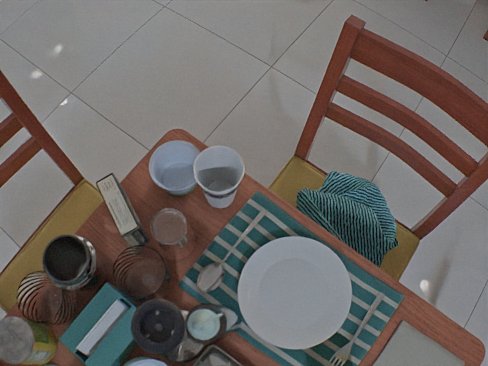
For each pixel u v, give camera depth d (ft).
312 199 3.511
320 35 6.312
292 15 6.449
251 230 2.574
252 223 2.552
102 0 6.500
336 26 6.399
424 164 3.078
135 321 1.603
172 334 1.642
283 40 6.243
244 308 2.334
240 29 6.299
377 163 5.522
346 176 3.774
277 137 5.615
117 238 2.536
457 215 5.278
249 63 6.056
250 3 6.519
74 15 6.370
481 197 5.386
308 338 2.287
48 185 5.257
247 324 2.362
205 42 6.183
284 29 6.328
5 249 4.907
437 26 6.536
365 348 2.321
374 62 2.753
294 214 2.632
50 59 6.022
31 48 6.105
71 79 5.885
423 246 5.109
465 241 5.144
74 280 1.989
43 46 6.120
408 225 5.210
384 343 2.342
